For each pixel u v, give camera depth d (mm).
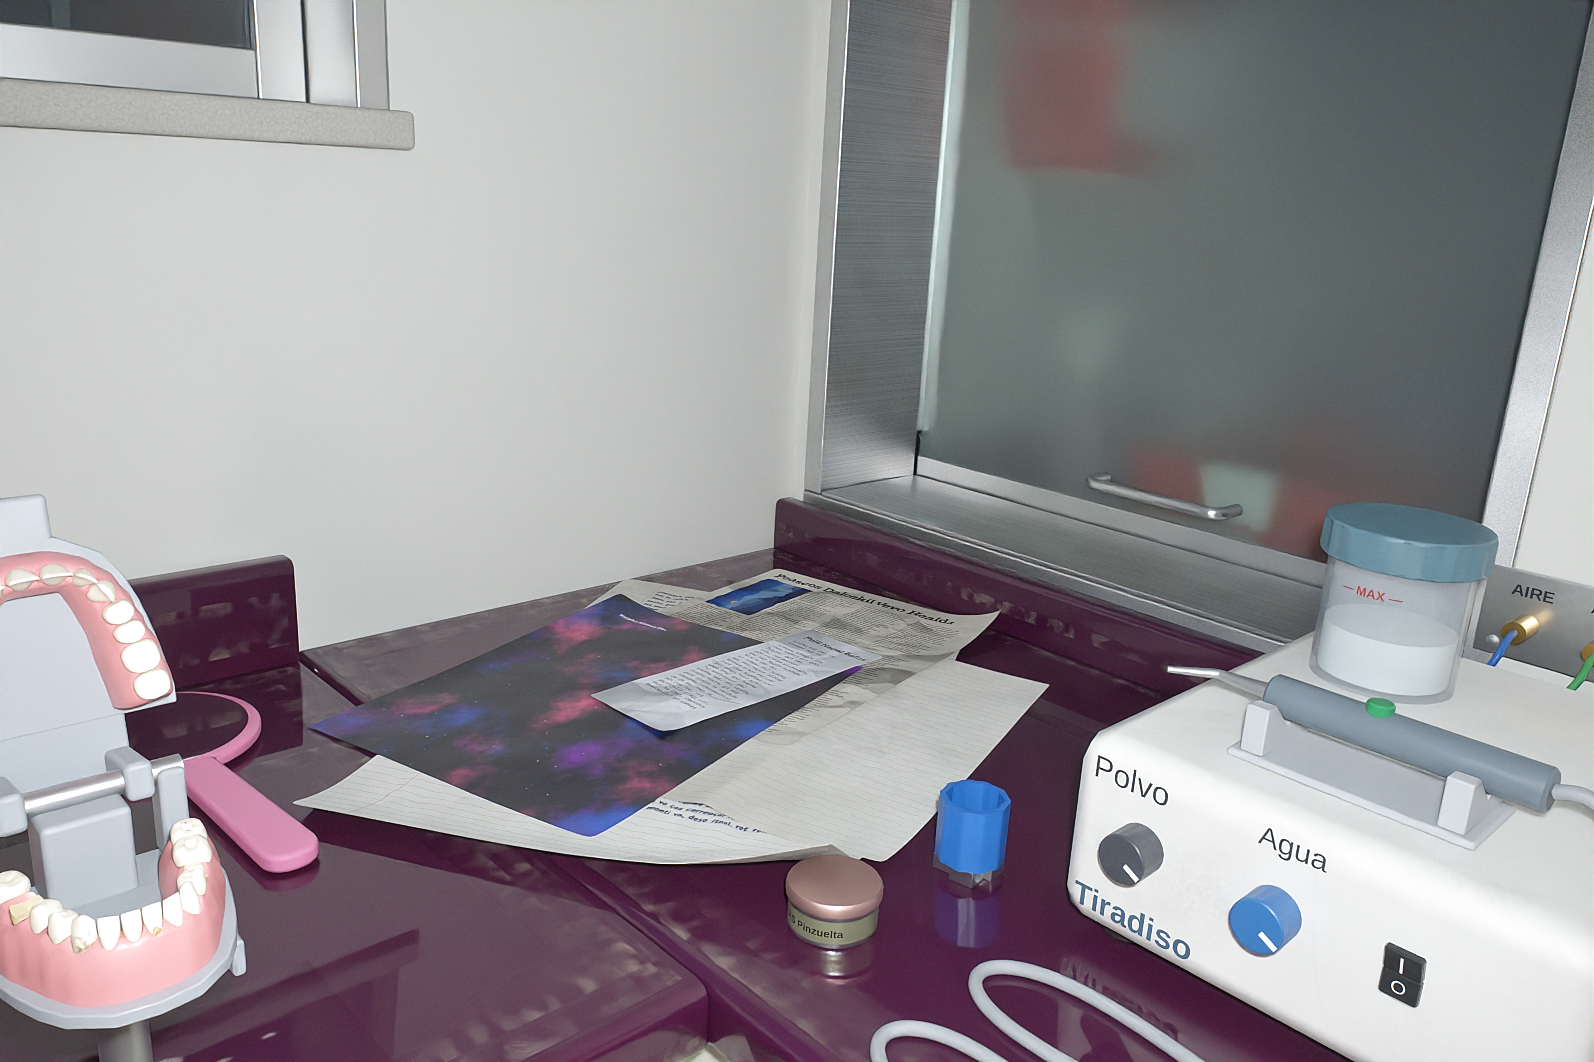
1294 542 920
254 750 682
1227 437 946
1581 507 664
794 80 1018
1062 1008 506
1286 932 460
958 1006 504
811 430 1095
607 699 764
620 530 1004
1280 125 880
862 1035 483
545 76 862
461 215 844
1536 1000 411
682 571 1027
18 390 687
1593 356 650
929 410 1164
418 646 839
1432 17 797
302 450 806
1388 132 827
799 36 1010
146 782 374
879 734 742
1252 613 839
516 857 593
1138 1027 491
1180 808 502
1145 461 1002
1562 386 662
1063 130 1011
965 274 1108
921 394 1169
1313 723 503
